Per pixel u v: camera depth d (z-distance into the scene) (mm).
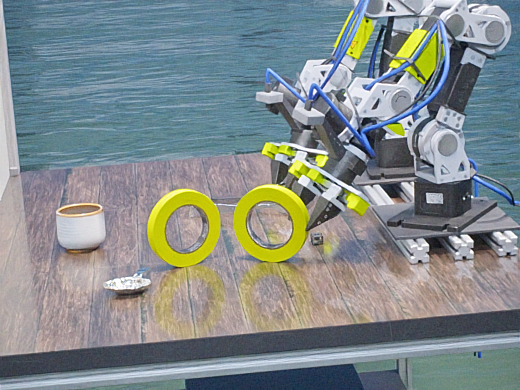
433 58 2098
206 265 2128
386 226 2165
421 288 1951
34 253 2255
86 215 2217
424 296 1915
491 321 1840
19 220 2481
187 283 2041
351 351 1847
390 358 1848
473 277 1988
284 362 1834
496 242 2112
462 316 1834
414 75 2091
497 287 1935
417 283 1975
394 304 1888
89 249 2244
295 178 2464
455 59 2146
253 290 1988
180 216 2440
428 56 2094
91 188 2701
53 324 1890
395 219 2163
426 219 2152
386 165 2523
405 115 2010
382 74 2511
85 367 1794
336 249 2174
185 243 2261
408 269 2045
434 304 1878
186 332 1824
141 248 2247
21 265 2189
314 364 1838
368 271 2047
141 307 1941
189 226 2368
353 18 2438
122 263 2167
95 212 2227
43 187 2735
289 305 1911
